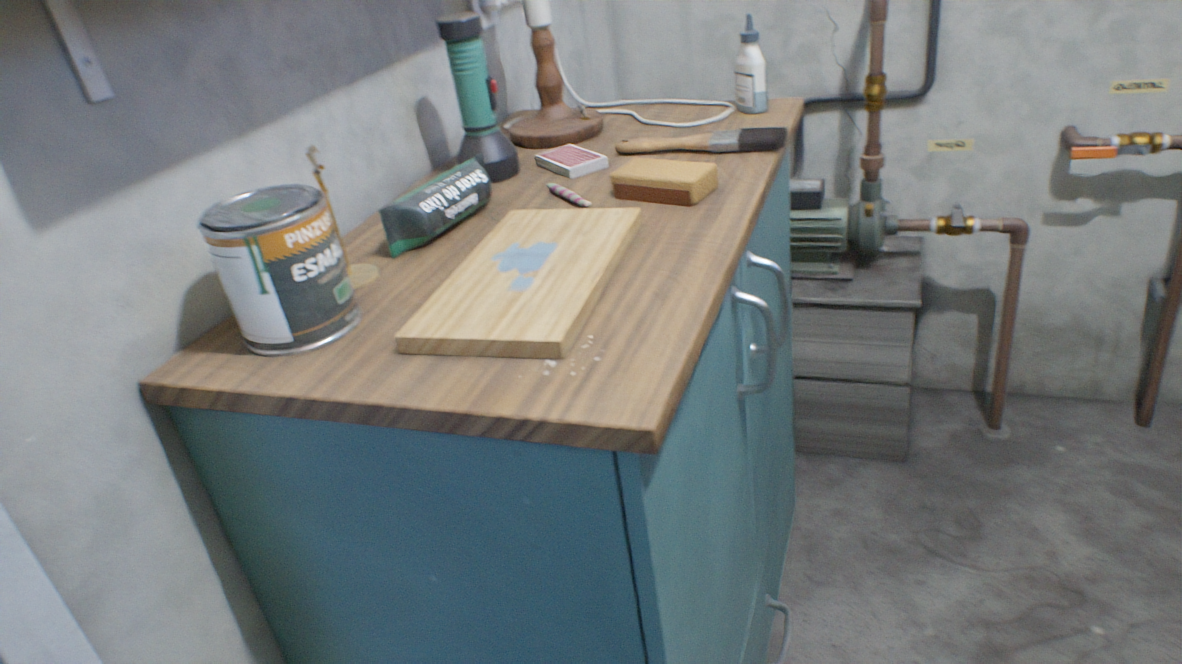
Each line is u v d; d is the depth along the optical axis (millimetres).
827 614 1482
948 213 1796
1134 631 1382
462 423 631
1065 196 1707
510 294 746
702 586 849
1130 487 1659
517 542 706
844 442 1821
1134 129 1609
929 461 1794
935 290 1893
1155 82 1560
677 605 751
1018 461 1761
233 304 728
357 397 662
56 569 680
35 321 652
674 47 1799
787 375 1405
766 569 1287
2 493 636
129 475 737
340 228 986
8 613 630
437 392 653
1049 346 1878
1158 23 1514
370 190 1037
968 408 1934
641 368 645
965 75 1650
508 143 1083
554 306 715
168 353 767
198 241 792
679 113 1248
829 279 1706
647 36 1805
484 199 977
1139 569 1487
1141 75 1561
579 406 611
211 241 693
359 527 765
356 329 766
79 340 686
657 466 663
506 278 777
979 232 1797
